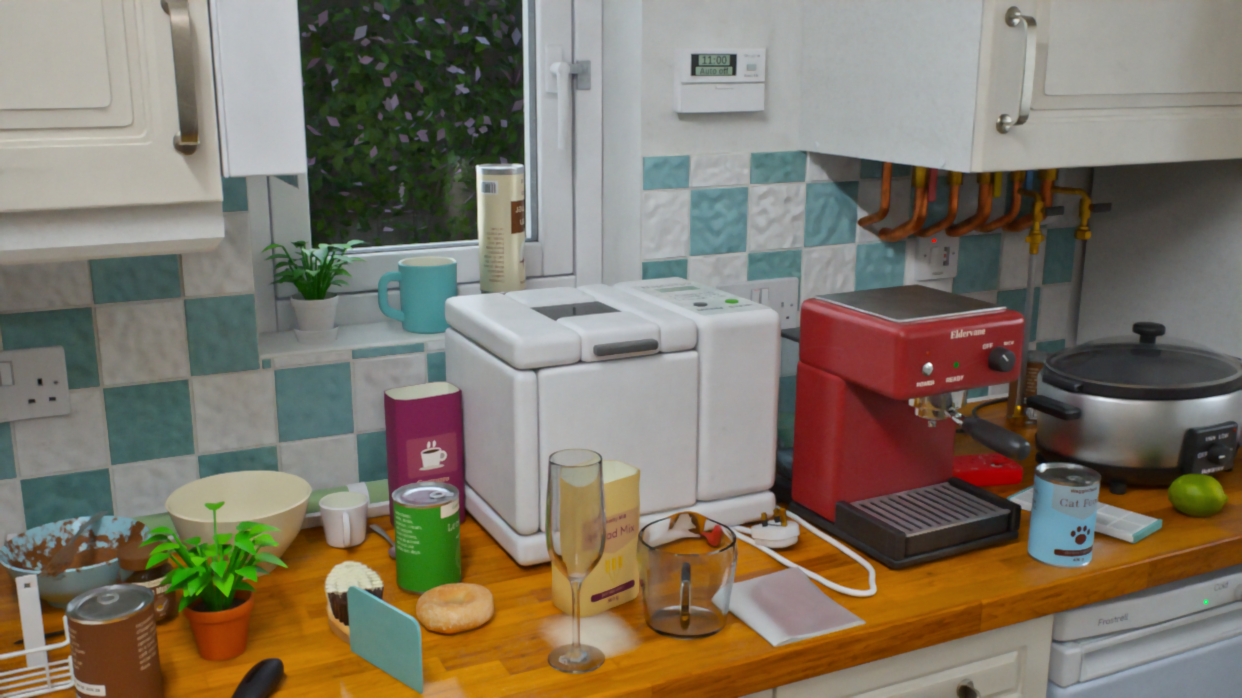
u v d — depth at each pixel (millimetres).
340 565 1318
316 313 1582
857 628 1271
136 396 1474
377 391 1610
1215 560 1504
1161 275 1977
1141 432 1624
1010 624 1363
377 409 1616
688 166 1741
